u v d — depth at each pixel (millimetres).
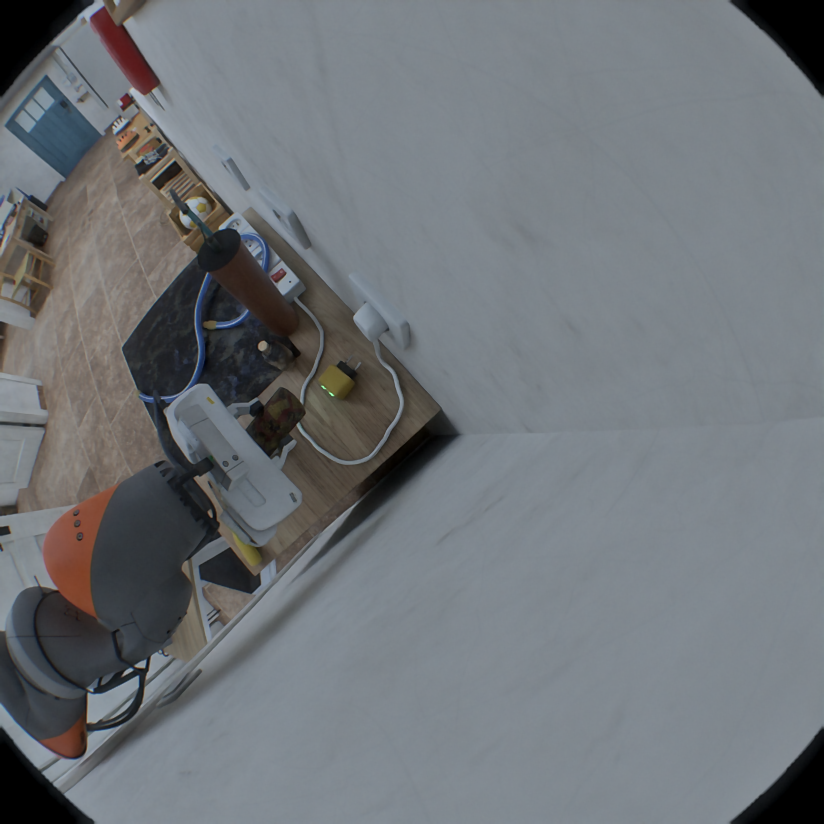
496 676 57
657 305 58
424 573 152
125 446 1359
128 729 136
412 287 201
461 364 245
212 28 52
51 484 1327
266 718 93
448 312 185
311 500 503
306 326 525
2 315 955
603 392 107
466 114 56
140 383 517
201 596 659
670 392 73
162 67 131
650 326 65
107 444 1358
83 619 149
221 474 249
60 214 1566
